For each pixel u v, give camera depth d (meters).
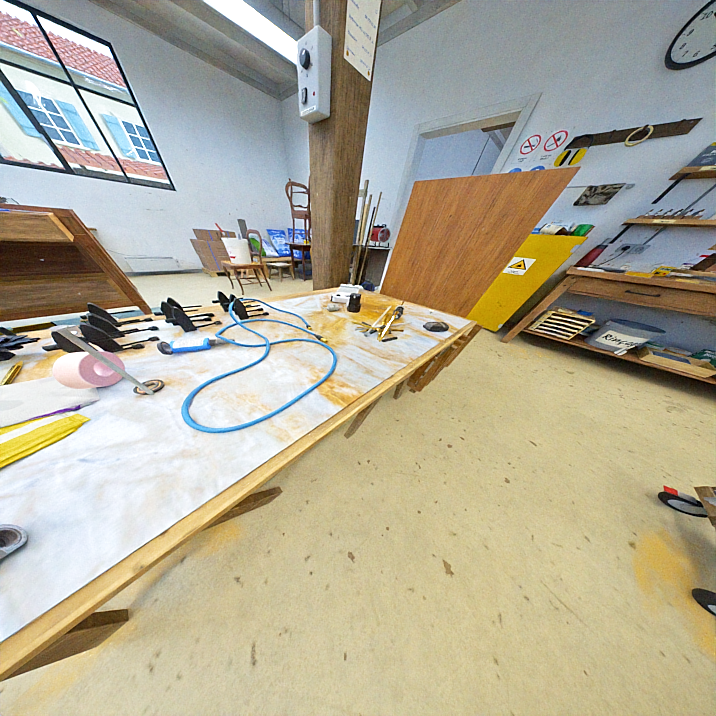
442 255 0.755
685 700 0.407
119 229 2.518
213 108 2.394
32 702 0.357
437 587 0.513
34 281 0.968
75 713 0.352
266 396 0.285
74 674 0.381
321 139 0.580
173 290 2.446
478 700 0.390
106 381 0.268
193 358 0.350
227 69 2.263
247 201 3.188
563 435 0.972
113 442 0.211
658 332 1.378
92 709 0.356
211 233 2.835
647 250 1.428
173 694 0.372
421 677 0.406
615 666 0.434
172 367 0.324
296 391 0.299
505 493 0.722
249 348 0.392
